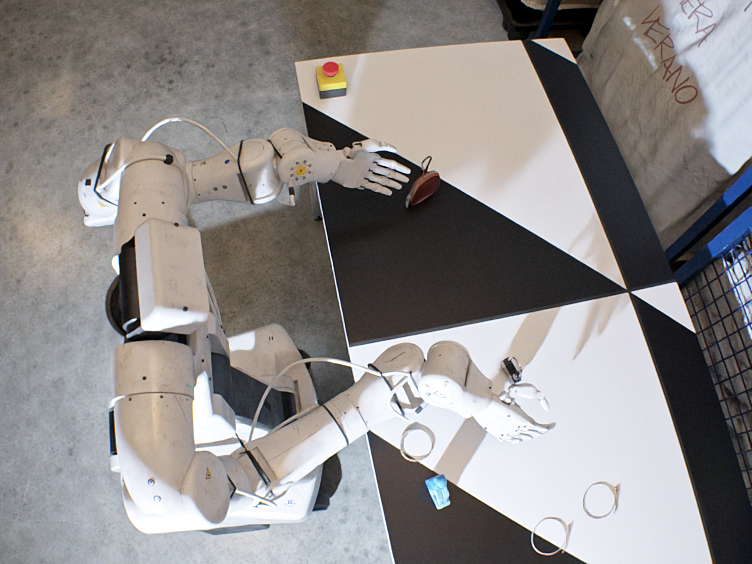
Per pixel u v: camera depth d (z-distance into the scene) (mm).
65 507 1691
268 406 1345
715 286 1402
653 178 1820
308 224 2178
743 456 1324
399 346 994
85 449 1778
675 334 1230
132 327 621
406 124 1414
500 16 2728
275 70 2484
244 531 1658
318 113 1411
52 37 2527
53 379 1865
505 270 1267
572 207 1347
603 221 1338
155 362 634
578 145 1426
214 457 671
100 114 2339
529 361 1185
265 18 2621
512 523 1048
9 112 2326
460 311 1221
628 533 1047
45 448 1764
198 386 890
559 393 1160
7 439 1761
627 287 1270
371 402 938
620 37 1792
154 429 606
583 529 1048
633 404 1158
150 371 628
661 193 1834
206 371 885
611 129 2032
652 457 1113
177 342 721
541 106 1471
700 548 1036
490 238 1298
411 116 1425
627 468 1102
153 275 600
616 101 1897
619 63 1805
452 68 1503
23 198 2149
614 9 1778
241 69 2477
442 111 1439
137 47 2510
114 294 680
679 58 1530
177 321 611
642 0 1632
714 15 1390
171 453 607
